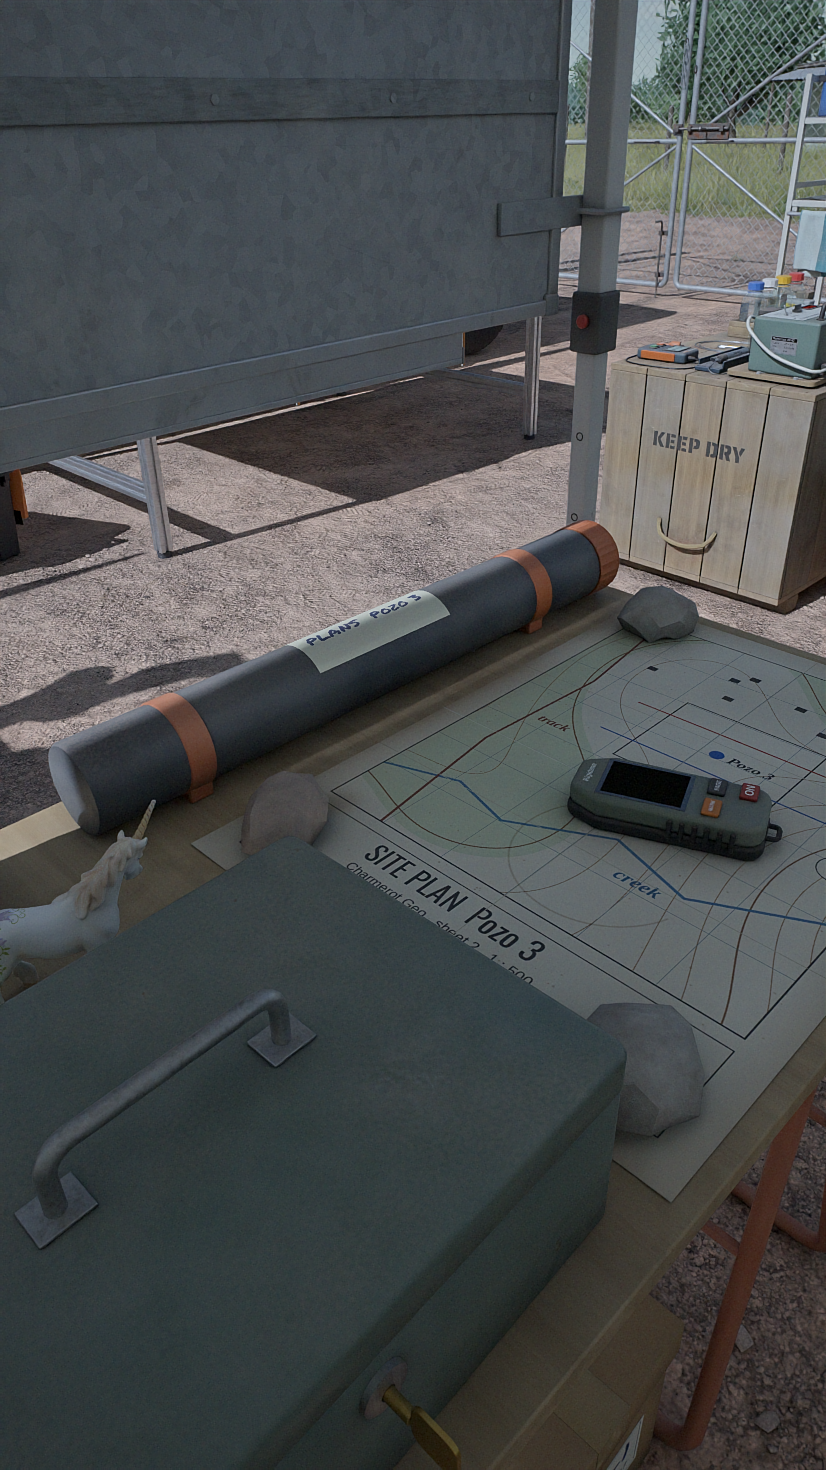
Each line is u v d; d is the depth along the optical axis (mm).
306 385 909
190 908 516
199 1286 348
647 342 6051
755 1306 1155
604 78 997
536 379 4163
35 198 691
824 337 2411
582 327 1113
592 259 1083
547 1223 432
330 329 905
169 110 728
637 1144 526
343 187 861
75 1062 433
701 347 2911
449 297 992
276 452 4210
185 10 716
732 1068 566
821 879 704
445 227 956
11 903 704
